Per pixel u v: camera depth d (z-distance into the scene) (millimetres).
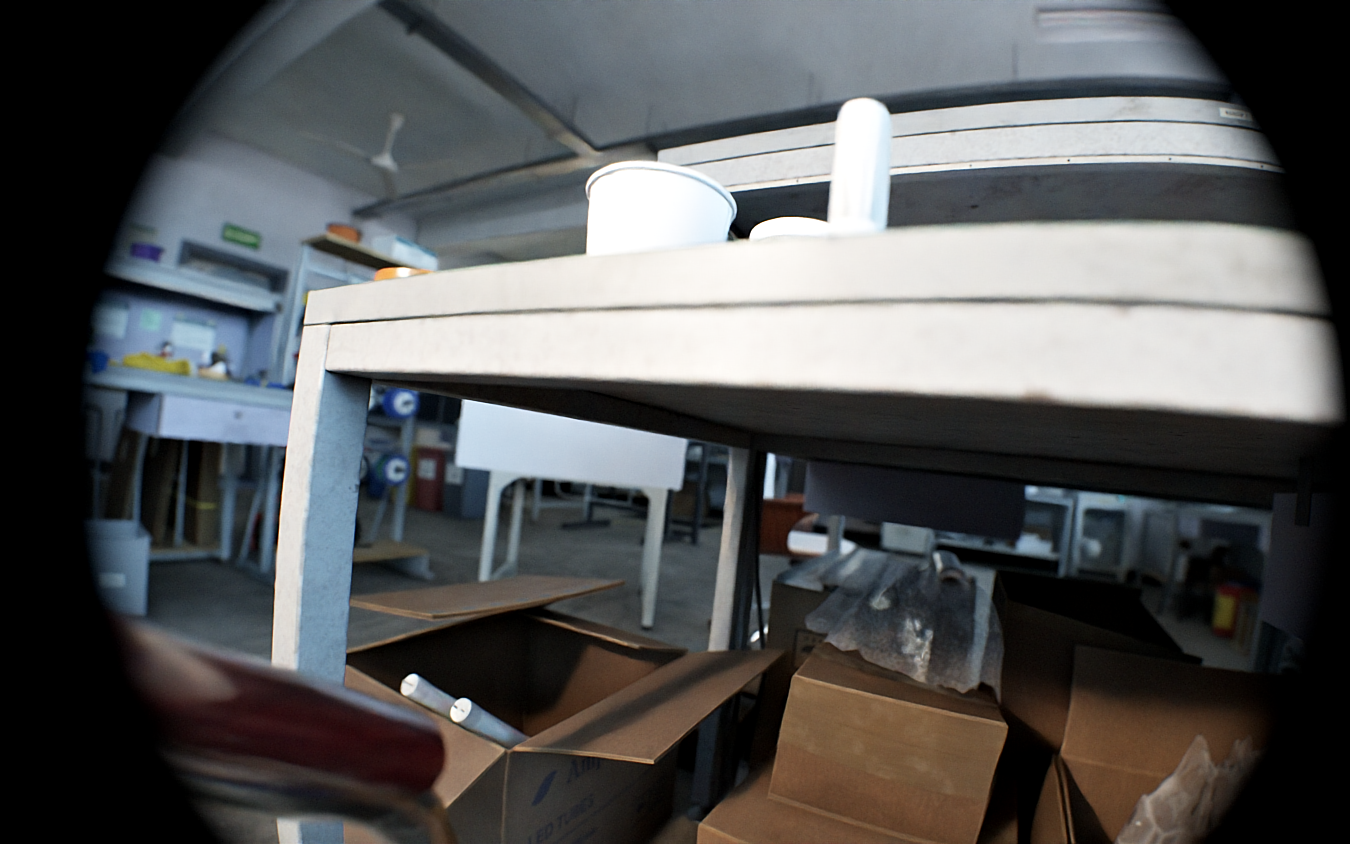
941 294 185
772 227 389
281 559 367
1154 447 516
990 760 600
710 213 326
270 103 3873
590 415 621
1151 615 892
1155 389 155
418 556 2526
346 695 176
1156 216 669
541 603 949
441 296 302
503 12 2955
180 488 2082
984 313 179
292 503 364
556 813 712
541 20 3017
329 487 369
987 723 604
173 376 1414
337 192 5425
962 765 607
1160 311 156
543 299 266
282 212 4955
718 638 1045
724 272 223
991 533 1190
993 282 178
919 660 1018
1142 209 660
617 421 667
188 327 1958
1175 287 153
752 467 1064
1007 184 670
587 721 701
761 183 684
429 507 4650
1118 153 504
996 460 856
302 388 368
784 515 1969
